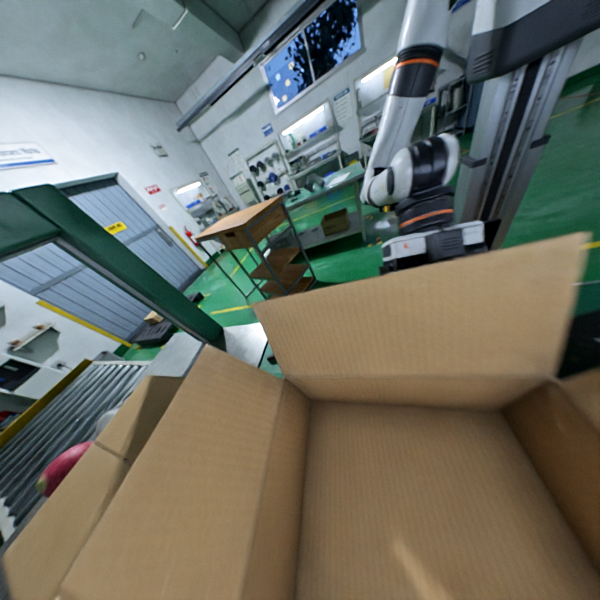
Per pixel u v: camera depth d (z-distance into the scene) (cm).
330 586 19.3
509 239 133.3
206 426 17.1
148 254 355.9
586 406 13.3
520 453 20.4
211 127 463.1
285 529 20.3
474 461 21.3
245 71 314.7
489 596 15.7
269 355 46.4
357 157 398.7
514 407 20.5
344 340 20.2
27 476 53.3
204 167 496.7
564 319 13.2
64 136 256.0
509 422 21.9
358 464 25.2
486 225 71.9
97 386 77.8
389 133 40.2
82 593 9.8
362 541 20.5
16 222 30.0
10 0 168.6
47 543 22.8
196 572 12.9
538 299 13.2
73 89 272.7
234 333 61.7
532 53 29.6
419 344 17.6
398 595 17.4
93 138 285.4
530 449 19.4
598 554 14.3
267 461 19.7
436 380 19.3
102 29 227.1
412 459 23.4
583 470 14.2
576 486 15.1
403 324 17.2
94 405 66.9
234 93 409.3
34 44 205.9
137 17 235.3
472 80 39.9
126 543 11.4
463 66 328.7
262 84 391.0
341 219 213.0
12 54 203.8
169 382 36.1
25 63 217.3
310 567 20.7
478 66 36.8
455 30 304.2
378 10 303.7
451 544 18.2
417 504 20.7
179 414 16.0
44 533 24.0
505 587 15.7
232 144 481.9
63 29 207.3
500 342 15.2
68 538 22.2
